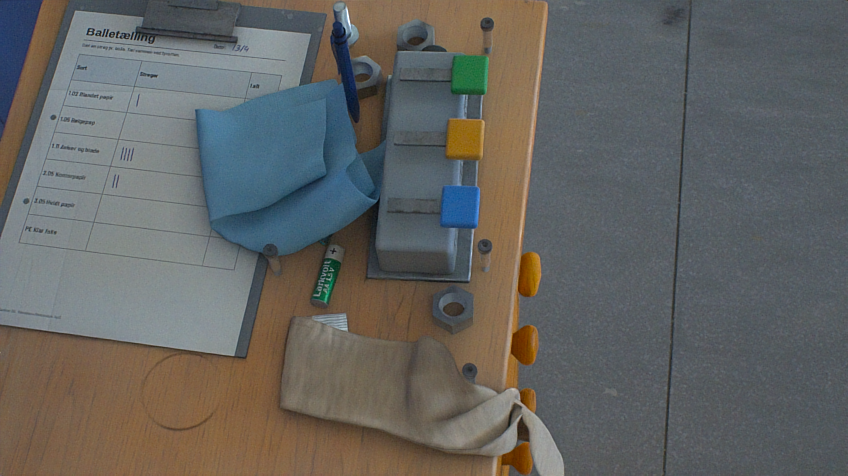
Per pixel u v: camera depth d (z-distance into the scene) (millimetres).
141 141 1173
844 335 2071
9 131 1192
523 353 1330
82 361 1092
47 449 1062
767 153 2216
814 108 2244
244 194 1112
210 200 1117
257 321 1094
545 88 2303
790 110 2246
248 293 1102
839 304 2093
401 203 1057
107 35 1224
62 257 1130
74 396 1079
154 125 1179
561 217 2196
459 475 1026
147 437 1059
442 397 1036
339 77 1189
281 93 1179
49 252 1133
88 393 1079
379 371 1064
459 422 1026
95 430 1065
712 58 2302
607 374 2074
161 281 1113
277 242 1101
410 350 1068
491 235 1111
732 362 2067
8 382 1089
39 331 1106
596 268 2152
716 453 2008
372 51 1198
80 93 1199
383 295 1095
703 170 2212
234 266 1114
